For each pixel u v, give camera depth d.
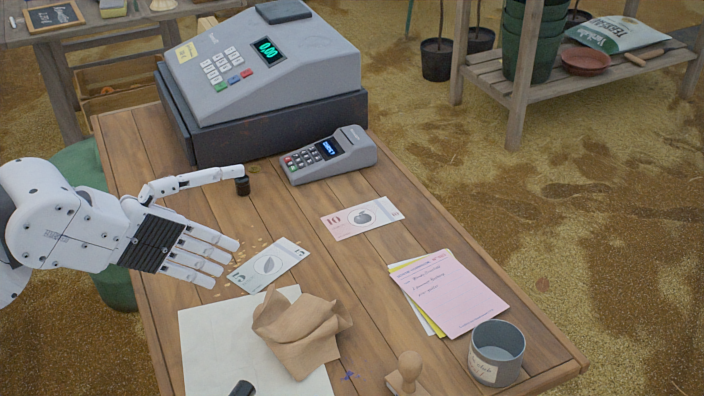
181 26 3.700
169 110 1.221
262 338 0.833
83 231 0.612
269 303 0.805
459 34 2.653
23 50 3.474
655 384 1.660
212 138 1.115
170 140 1.255
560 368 0.798
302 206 1.076
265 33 1.235
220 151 1.137
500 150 2.573
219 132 1.114
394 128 2.727
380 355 0.821
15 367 1.744
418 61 3.257
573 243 2.112
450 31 3.562
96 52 3.430
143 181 1.144
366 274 0.942
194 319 0.875
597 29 2.807
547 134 2.665
